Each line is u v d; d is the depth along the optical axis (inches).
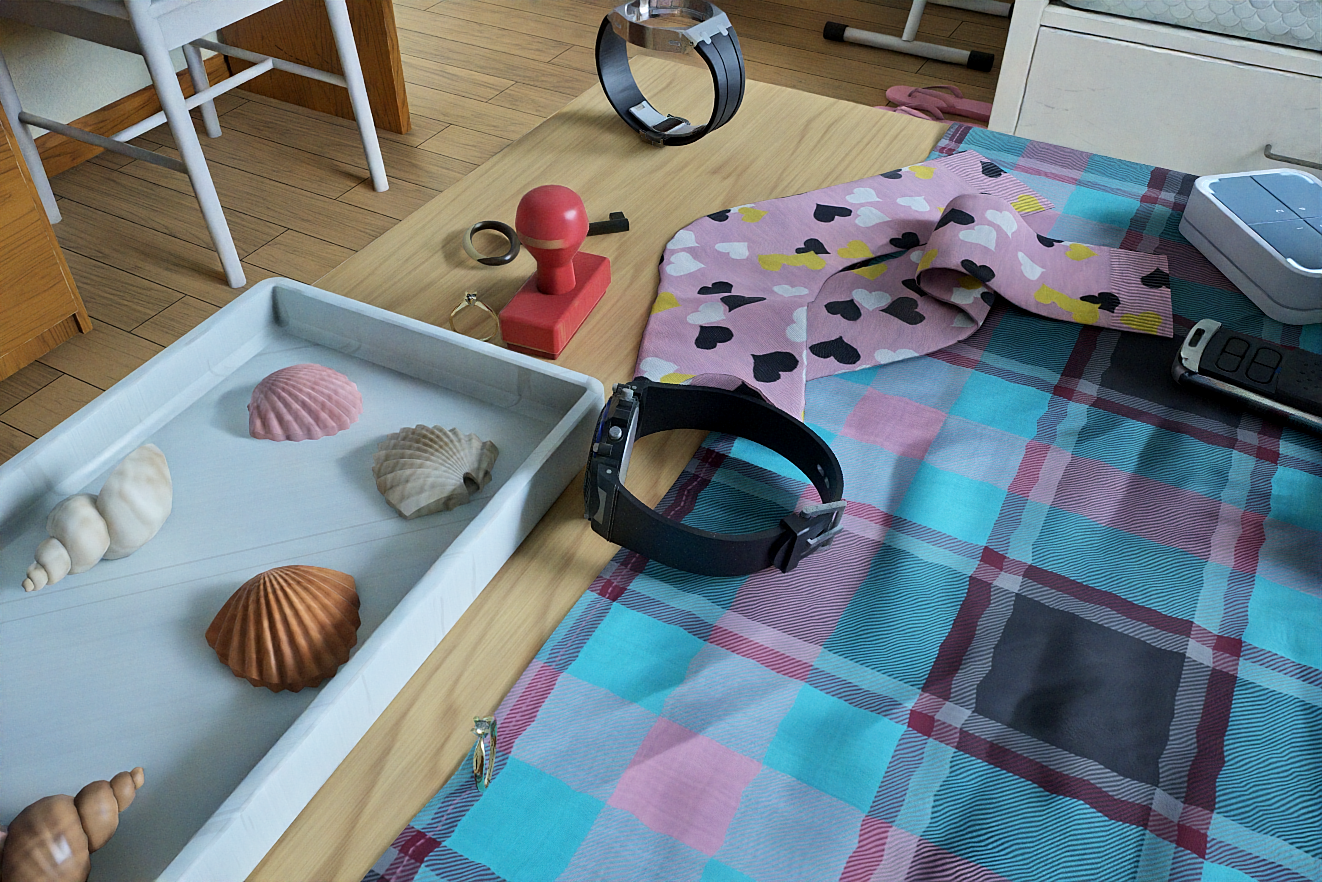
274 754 10.90
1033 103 80.58
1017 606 13.64
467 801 11.61
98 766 11.67
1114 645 13.20
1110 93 77.57
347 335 17.10
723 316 17.70
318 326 17.30
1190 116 75.90
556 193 16.63
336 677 11.59
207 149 86.79
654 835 11.34
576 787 11.74
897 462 15.60
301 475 15.04
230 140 87.97
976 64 98.08
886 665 12.96
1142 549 14.37
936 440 15.96
